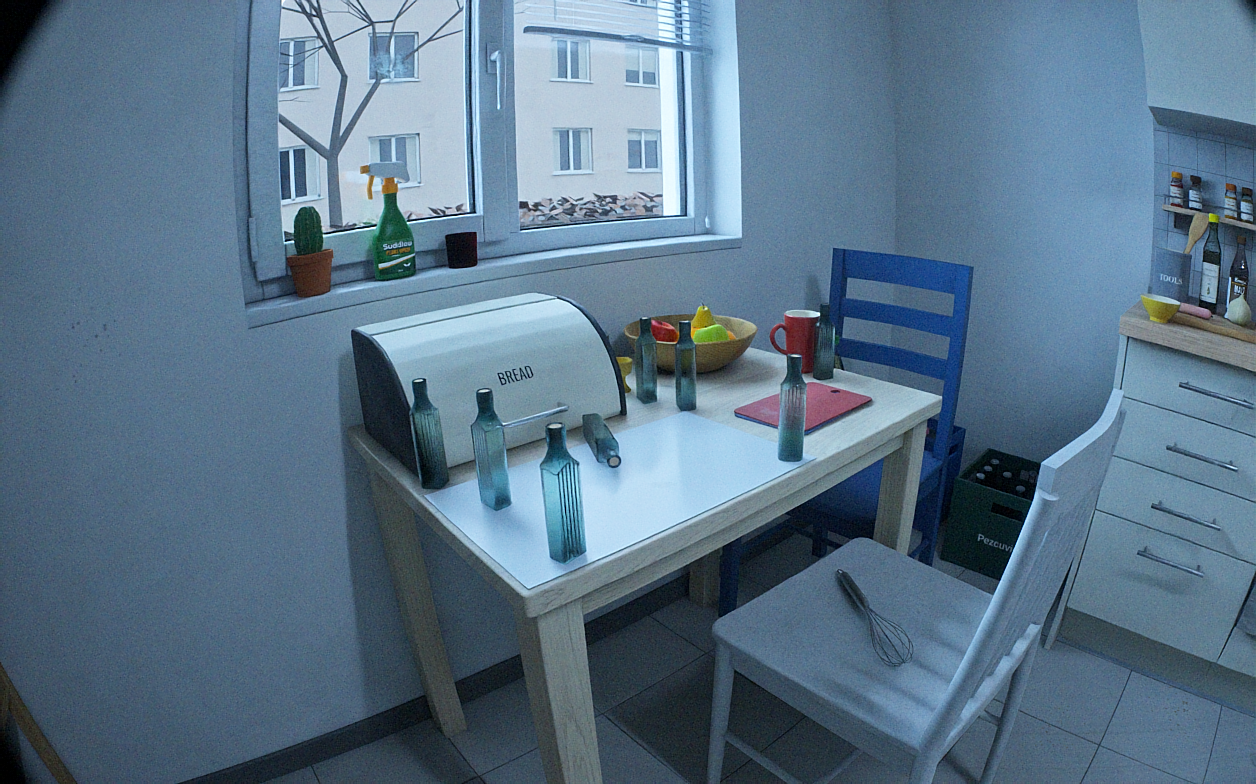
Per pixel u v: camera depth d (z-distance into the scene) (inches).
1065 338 69.95
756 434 40.67
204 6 28.51
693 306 63.81
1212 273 47.74
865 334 85.96
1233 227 47.83
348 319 42.48
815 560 78.91
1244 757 34.06
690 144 65.05
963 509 72.90
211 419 37.15
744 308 68.68
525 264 50.83
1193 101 39.83
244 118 36.89
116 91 26.45
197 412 36.34
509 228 54.13
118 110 27.04
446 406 36.44
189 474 36.65
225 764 40.85
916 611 40.05
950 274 59.00
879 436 40.73
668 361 51.18
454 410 36.67
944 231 79.83
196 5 28.08
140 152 29.14
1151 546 46.81
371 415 40.38
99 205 28.14
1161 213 55.14
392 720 51.18
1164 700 45.45
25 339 26.25
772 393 48.07
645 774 48.51
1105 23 52.30
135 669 34.86
